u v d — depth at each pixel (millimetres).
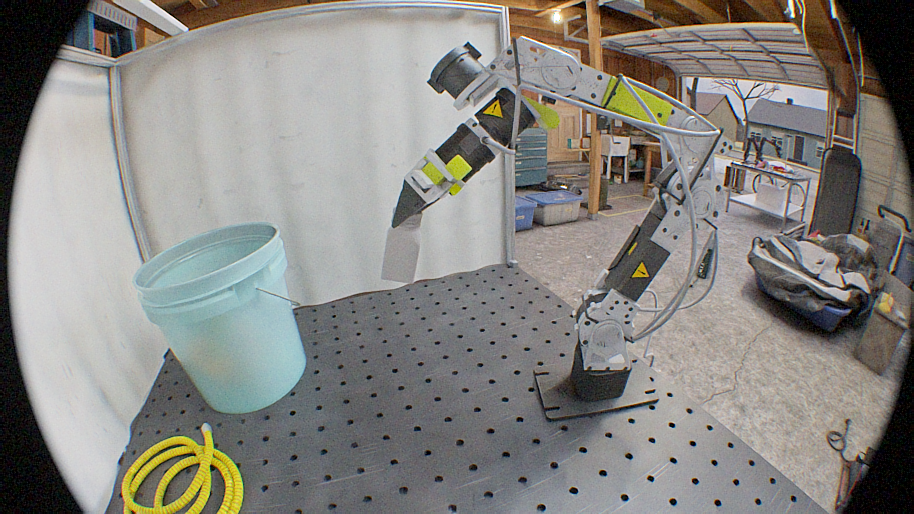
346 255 859
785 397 1063
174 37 448
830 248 1643
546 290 875
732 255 2612
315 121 700
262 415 494
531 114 372
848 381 954
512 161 902
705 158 321
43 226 249
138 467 314
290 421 490
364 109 730
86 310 348
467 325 752
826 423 821
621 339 451
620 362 468
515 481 392
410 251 435
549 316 764
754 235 3078
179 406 478
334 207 799
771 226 3371
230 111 603
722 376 1320
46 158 242
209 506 306
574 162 5530
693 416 439
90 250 383
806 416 912
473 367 623
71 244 326
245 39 550
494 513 348
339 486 383
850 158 2023
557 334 699
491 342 696
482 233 985
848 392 895
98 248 414
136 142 512
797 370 1185
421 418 510
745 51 2593
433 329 744
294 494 360
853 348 1141
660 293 2129
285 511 332
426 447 455
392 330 745
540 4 3254
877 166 1828
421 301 858
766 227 3335
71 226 328
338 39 643
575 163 5417
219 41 525
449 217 929
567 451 429
